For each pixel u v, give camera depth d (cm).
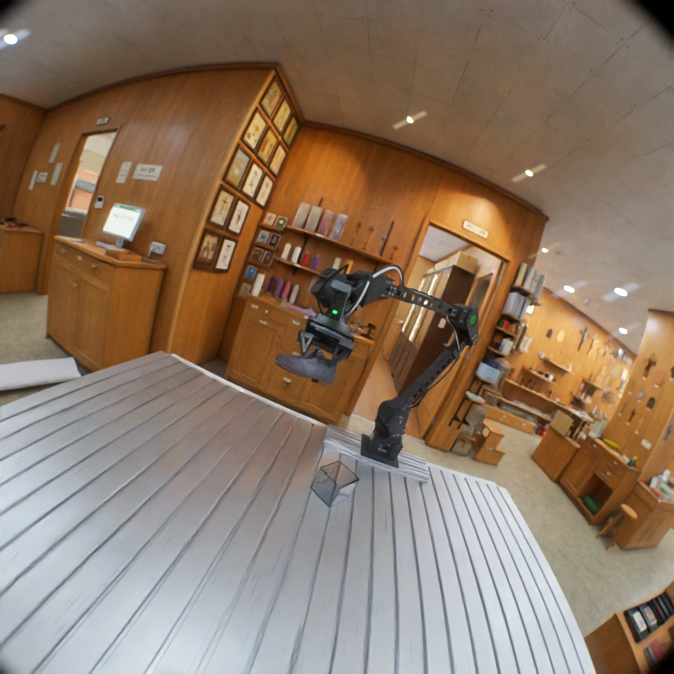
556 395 440.5
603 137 74.1
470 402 251.3
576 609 69.5
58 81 115.0
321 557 45.1
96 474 39.7
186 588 28.8
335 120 209.8
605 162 90.2
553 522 171.2
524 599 37.0
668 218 75.4
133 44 97.9
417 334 408.4
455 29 66.3
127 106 162.7
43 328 172.2
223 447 67.2
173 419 68.5
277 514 52.8
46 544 20.4
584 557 119.9
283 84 161.2
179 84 152.4
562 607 31.4
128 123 166.0
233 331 279.3
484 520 68.9
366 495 68.8
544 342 429.9
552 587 39.4
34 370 114.4
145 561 29.7
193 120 158.0
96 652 10.5
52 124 181.9
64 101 168.2
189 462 58.1
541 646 21.5
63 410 48.8
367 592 38.9
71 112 173.7
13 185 198.5
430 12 60.8
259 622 27.8
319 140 229.3
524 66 67.7
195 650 19.2
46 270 218.1
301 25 93.0
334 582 39.8
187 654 18.0
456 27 64.6
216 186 166.6
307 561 43.2
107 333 145.9
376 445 84.0
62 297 151.1
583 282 283.8
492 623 31.4
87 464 40.3
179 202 171.8
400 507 67.5
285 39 108.6
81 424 48.5
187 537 38.4
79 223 249.2
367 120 193.7
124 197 179.0
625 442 189.6
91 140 305.0
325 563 43.9
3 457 26.2
